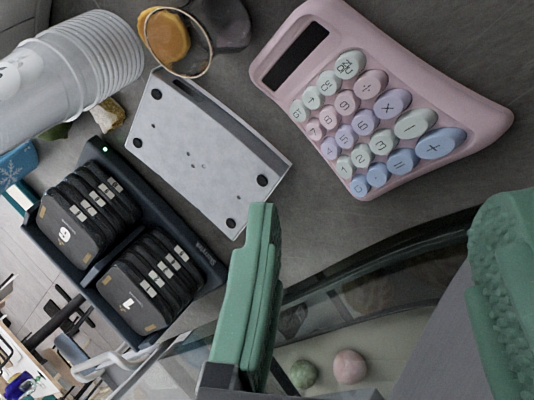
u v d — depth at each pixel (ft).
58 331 15.350
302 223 1.249
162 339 2.649
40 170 2.481
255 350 0.404
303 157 1.087
